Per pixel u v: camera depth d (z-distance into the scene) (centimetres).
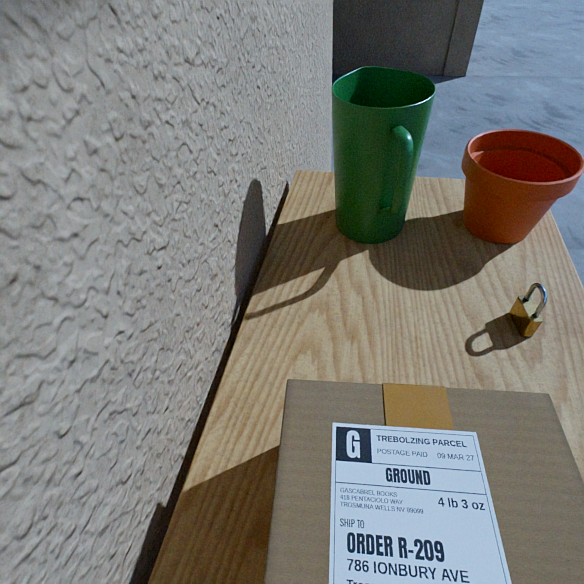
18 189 18.7
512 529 23.3
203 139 38.1
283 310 52.1
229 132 44.7
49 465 22.5
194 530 34.9
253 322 51.0
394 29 279.2
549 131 224.8
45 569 23.0
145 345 31.4
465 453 26.4
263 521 35.1
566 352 45.3
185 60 33.2
